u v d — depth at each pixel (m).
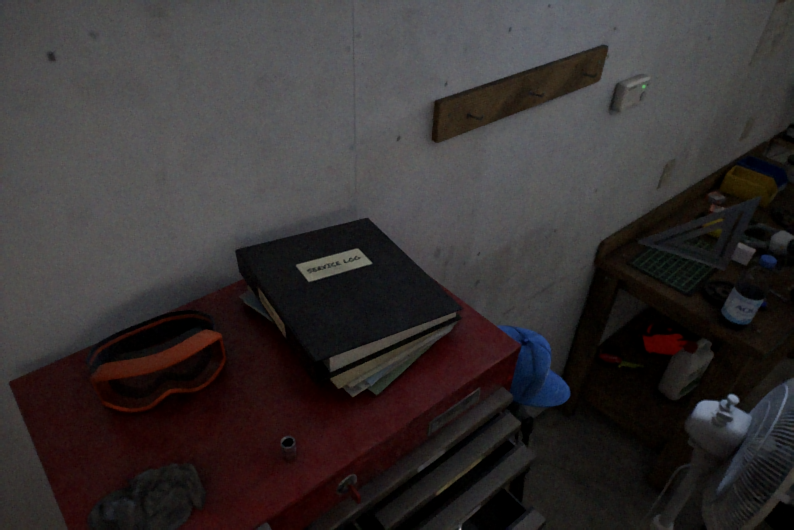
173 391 0.820
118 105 0.803
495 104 1.294
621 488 2.419
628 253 2.169
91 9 0.724
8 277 0.829
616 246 2.180
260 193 1.034
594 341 2.370
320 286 0.937
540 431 2.628
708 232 2.239
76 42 0.732
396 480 0.850
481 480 0.951
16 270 0.831
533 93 1.346
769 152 2.908
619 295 2.563
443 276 1.560
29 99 0.732
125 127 0.825
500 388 0.984
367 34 1.005
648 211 2.269
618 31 1.493
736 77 2.144
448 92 1.208
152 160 0.875
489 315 1.853
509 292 1.860
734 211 1.978
